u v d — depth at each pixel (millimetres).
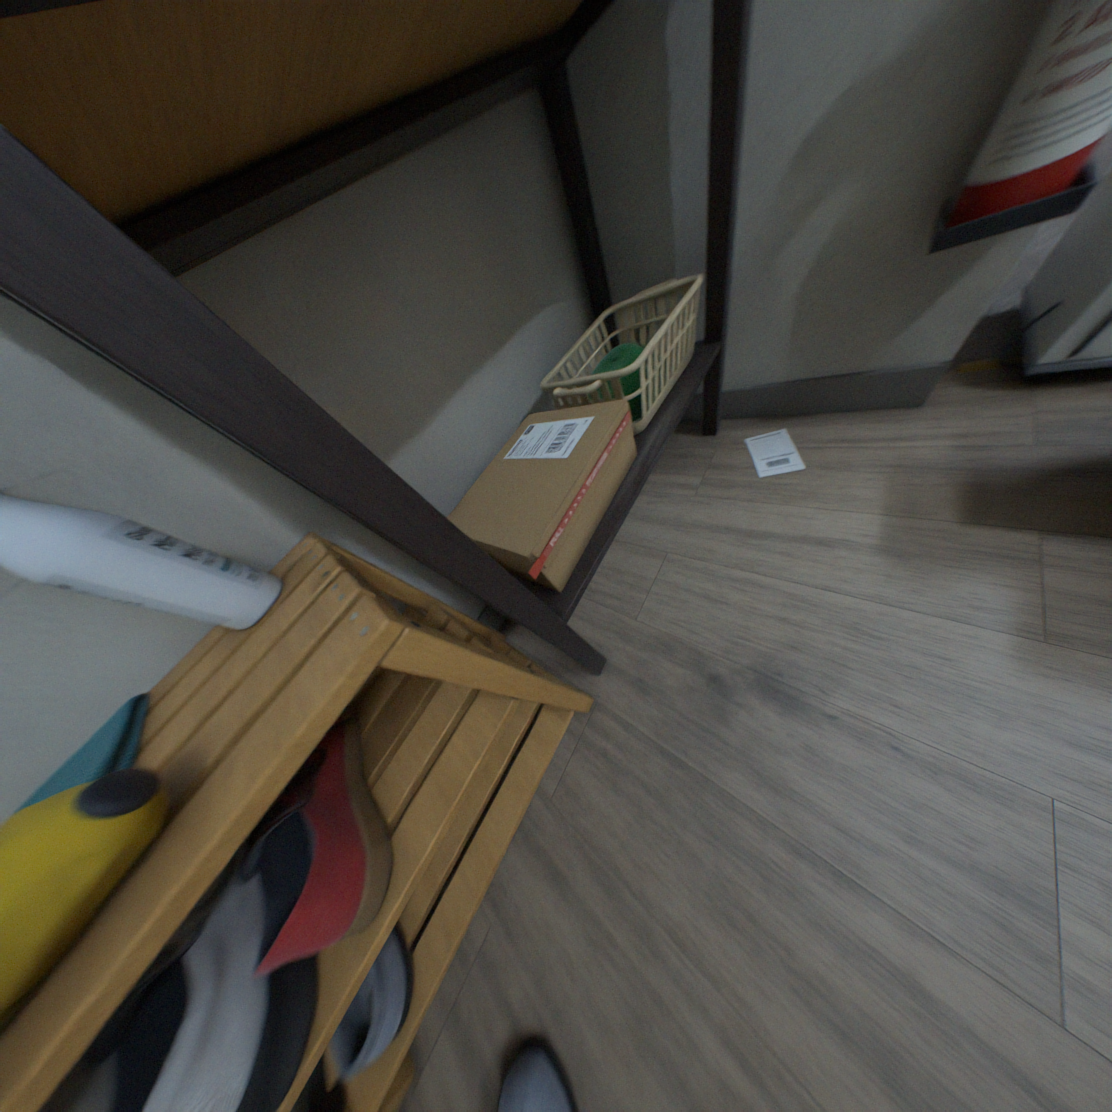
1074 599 324
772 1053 258
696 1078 267
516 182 443
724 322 526
